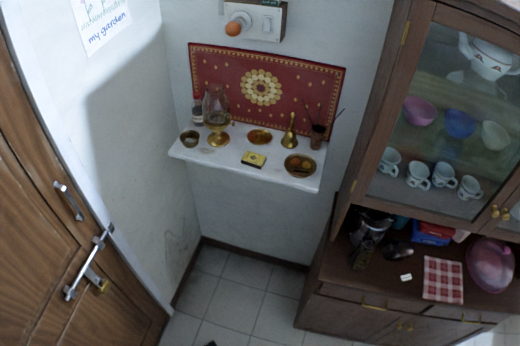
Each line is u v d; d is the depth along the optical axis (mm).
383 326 1273
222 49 950
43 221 664
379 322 1244
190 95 1147
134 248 1145
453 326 1112
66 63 607
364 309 1154
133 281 1204
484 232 816
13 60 466
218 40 942
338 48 848
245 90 1044
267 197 1464
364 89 918
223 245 1975
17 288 581
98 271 956
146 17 852
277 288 1854
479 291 961
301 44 875
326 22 801
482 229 810
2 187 516
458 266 1032
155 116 1088
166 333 1621
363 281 1017
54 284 733
